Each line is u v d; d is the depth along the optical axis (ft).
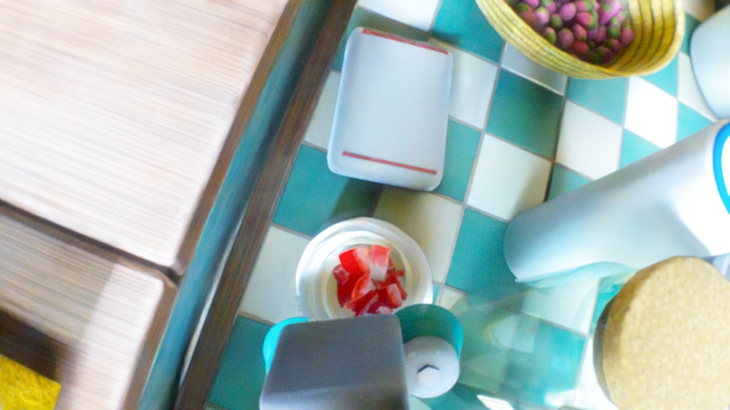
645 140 1.171
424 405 0.476
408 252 0.827
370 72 0.963
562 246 0.825
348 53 0.980
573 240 0.794
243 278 0.903
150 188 0.455
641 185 0.643
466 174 1.040
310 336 0.430
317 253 0.798
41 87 0.451
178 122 0.473
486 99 1.089
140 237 0.444
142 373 0.472
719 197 0.520
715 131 0.543
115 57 0.474
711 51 1.179
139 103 0.469
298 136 0.982
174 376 0.817
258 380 0.871
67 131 0.449
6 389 0.353
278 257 0.925
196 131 0.475
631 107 1.180
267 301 0.904
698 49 1.229
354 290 0.775
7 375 0.361
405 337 0.640
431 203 1.009
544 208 0.905
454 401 0.933
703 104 1.249
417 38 1.088
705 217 0.543
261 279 0.910
